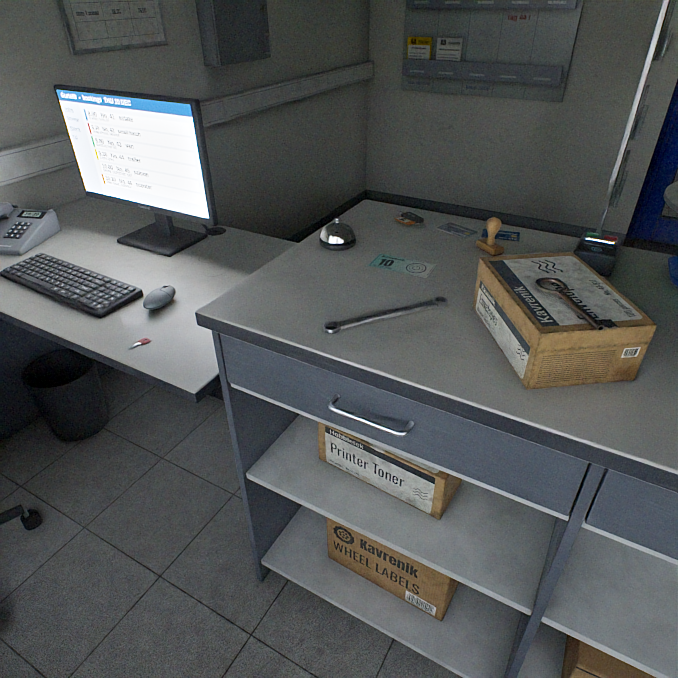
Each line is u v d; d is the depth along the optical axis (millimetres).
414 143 3675
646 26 2724
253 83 2608
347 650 1311
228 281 1385
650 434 666
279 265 1083
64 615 1391
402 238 1193
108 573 1490
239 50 2328
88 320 1228
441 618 1259
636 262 1078
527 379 735
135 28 1944
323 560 1409
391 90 3566
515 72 3079
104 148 1474
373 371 786
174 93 2200
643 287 989
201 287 1359
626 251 1123
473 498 1141
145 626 1365
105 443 1918
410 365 792
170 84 2169
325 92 3193
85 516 1652
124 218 1774
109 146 1459
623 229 3277
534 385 737
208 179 1344
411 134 3653
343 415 848
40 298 1318
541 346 696
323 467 1219
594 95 2994
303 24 2825
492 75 3148
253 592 1439
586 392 736
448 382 757
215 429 1973
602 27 2818
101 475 1791
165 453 1874
